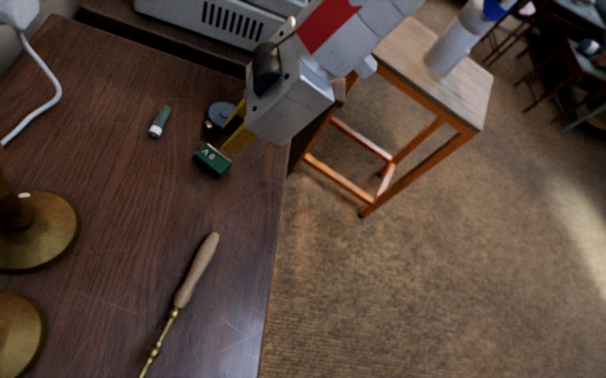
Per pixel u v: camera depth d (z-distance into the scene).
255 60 0.352
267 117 0.344
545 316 1.687
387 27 0.300
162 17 0.589
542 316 1.680
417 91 0.967
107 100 0.455
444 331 1.432
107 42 0.495
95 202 0.393
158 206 0.417
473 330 1.489
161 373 0.344
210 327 0.380
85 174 0.402
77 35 0.482
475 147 2.101
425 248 1.594
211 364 0.364
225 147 0.421
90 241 0.373
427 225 1.663
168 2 0.564
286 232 1.363
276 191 0.489
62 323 0.333
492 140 2.205
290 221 1.392
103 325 0.344
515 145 2.281
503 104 2.465
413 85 0.956
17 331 0.306
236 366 0.372
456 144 1.035
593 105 2.524
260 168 0.497
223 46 0.633
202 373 0.357
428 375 1.318
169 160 0.449
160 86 0.495
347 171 1.626
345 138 1.718
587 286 1.910
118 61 0.488
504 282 1.686
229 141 0.410
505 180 2.065
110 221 0.390
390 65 0.944
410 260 1.531
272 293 1.234
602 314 1.852
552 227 2.031
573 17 2.267
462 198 1.847
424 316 1.428
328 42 0.304
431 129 1.356
